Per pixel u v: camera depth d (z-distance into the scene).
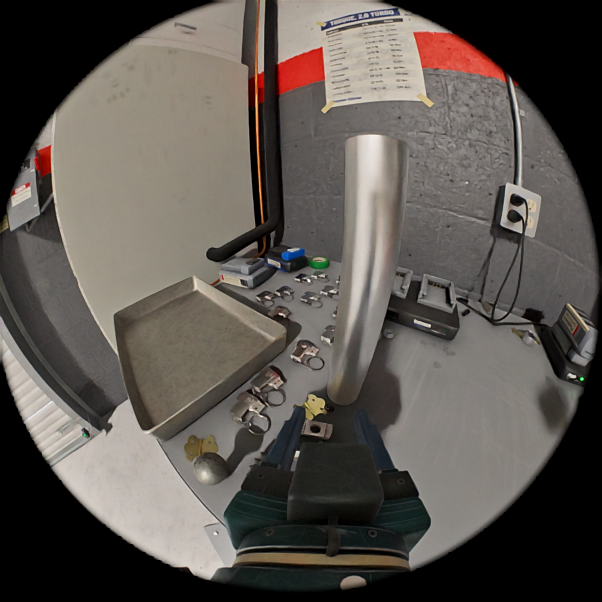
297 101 0.443
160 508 0.367
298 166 0.572
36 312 0.362
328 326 0.314
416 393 0.195
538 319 0.262
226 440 0.158
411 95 0.264
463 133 0.245
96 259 0.285
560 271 0.180
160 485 0.486
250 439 0.161
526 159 0.158
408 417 0.169
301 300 0.398
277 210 0.655
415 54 0.171
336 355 0.166
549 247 0.195
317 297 0.398
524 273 0.274
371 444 0.100
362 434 0.116
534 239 0.225
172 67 0.199
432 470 0.106
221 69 0.300
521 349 0.201
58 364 0.478
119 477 0.418
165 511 0.362
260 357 0.232
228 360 0.257
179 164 0.380
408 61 0.198
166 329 0.314
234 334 0.308
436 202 0.380
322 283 0.469
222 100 0.372
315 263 0.542
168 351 0.265
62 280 0.497
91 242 0.264
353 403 0.198
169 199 0.399
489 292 0.365
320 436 0.157
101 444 0.541
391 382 0.217
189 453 0.136
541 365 0.150
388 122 0.346
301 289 0.446
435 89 0.216
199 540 0.277
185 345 0.280
